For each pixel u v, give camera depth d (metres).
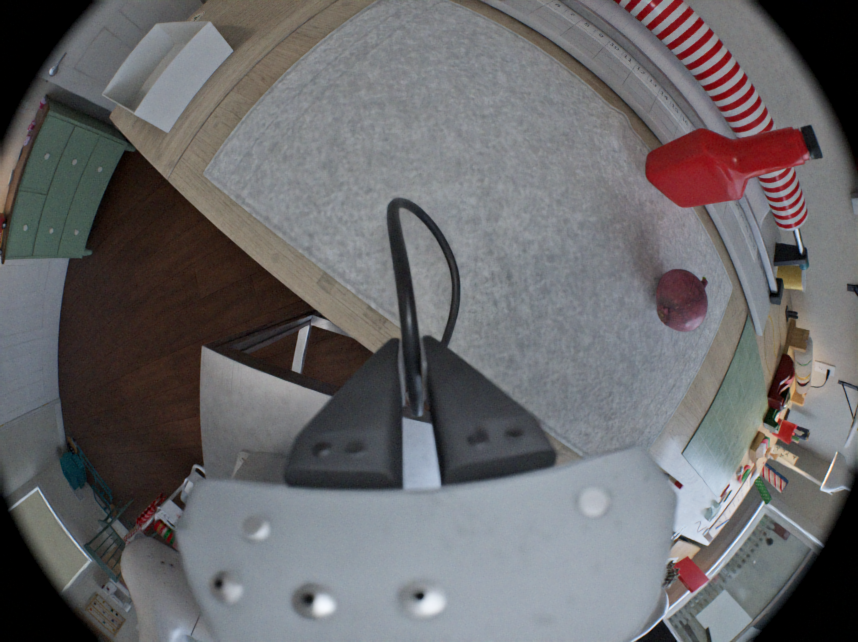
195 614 0.107
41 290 0.680
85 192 0.684
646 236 0.265
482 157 0.246
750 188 0.241
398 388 0.093
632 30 0.196
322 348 1.165
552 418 0.284
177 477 1.216
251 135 0.227
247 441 0.454
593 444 0.294
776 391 0.318
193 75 0.181
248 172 0.233
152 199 0.998
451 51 0.225
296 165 0.236
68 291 0.974
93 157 0.611
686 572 0.572
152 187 0.987
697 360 0.294
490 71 0.231
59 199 0.489
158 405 1.149
